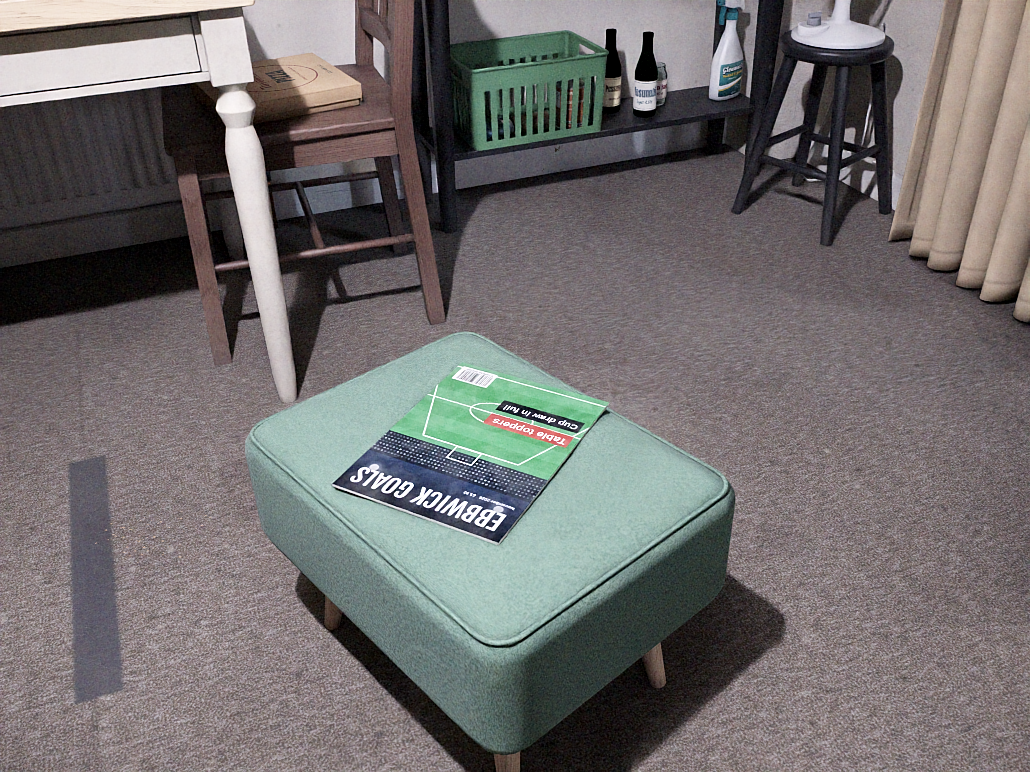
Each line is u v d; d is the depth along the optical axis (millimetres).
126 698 1276
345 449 1126
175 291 2233
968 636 1332
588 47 2468
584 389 1859
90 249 2414
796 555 1471
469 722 980
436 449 1118
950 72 2045
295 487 1112
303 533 1137
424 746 1205
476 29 2511
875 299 2129
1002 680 1269
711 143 2876
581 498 1050
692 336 2015
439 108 2284
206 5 1412
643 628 1052
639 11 2655
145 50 1447
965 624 1350
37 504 1610
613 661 1035
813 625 1355
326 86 1851
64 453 1726
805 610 1378
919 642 1325
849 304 2113
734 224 2471
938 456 1664
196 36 1465
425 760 1189
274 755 1199
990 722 1216
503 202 2622
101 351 2017
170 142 1731
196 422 1797
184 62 1475
